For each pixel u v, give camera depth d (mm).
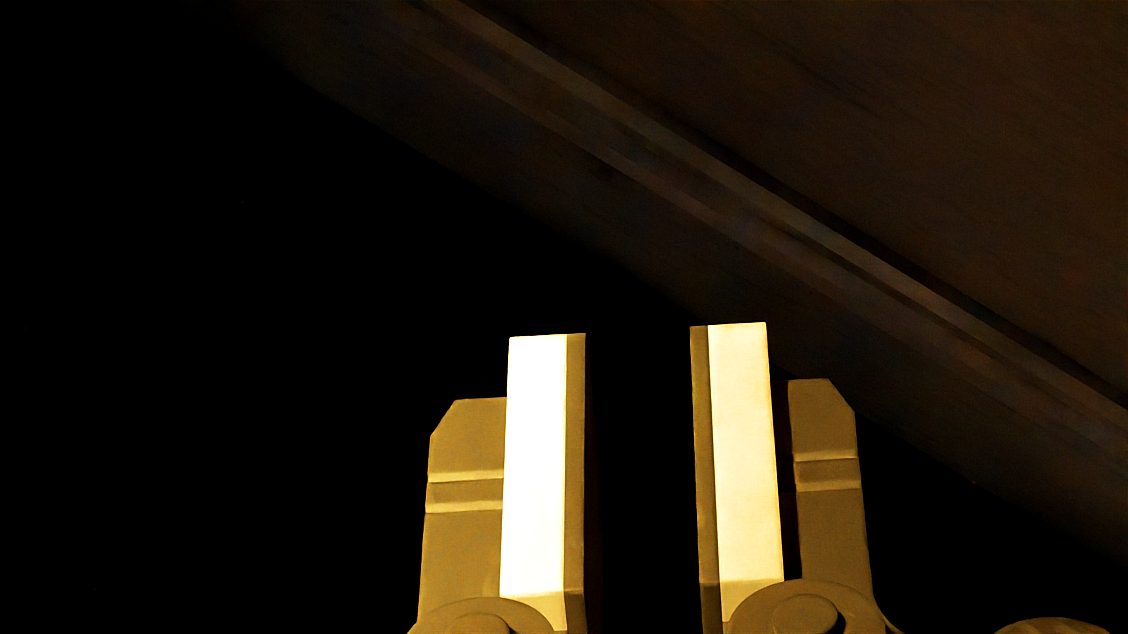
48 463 1309
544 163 1316
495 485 271
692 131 1260
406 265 1372
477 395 1377
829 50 1128
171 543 1324
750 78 1186
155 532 1322
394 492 1360
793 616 245
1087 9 1005
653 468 1403
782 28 1129
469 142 1335
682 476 1407
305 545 1344
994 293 1279
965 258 1257
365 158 1370
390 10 1244
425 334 1372
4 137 1316
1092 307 1244
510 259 1389
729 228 1291
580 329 1397
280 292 1351
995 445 1391
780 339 1390
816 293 1322
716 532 257
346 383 1357
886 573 1437
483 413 279
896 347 1336
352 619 1348
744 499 261
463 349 1377
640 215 1322
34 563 1303
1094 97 1064
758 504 260
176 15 1347
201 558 1328
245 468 1338
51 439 1311
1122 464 1343
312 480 1348
